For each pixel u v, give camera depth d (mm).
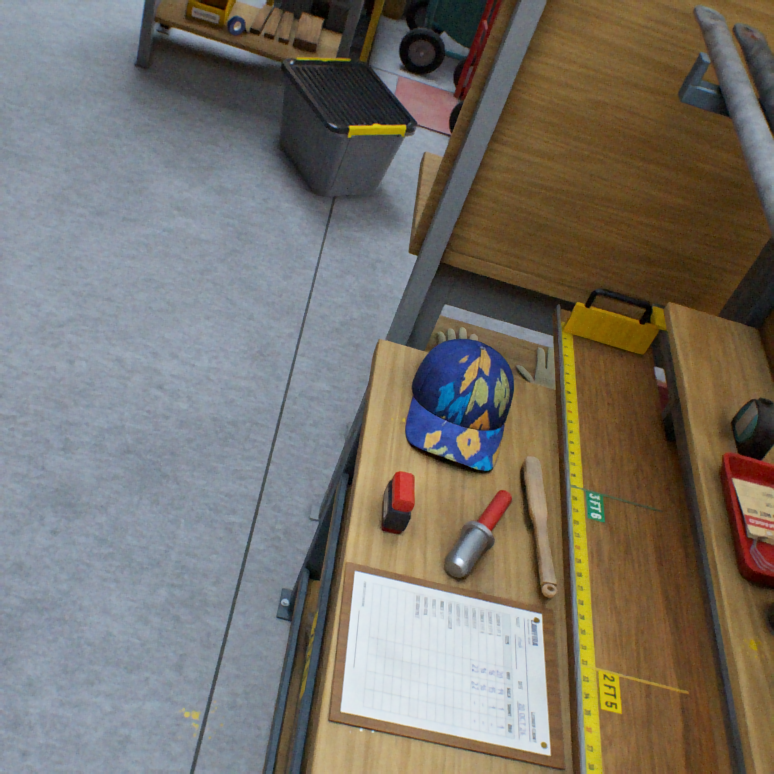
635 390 1875
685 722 1378
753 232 1901
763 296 1607
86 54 3762
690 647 1475
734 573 1235
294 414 2751
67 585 2192
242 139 3654
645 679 1411
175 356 2778
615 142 1807
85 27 3900
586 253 1968
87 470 2423
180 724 2044
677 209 1884
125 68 3770
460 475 1621
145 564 2284
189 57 3965
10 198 3053
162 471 2485
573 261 1983
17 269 2843
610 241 1944
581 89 1748
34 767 1903
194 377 2742
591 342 1942
